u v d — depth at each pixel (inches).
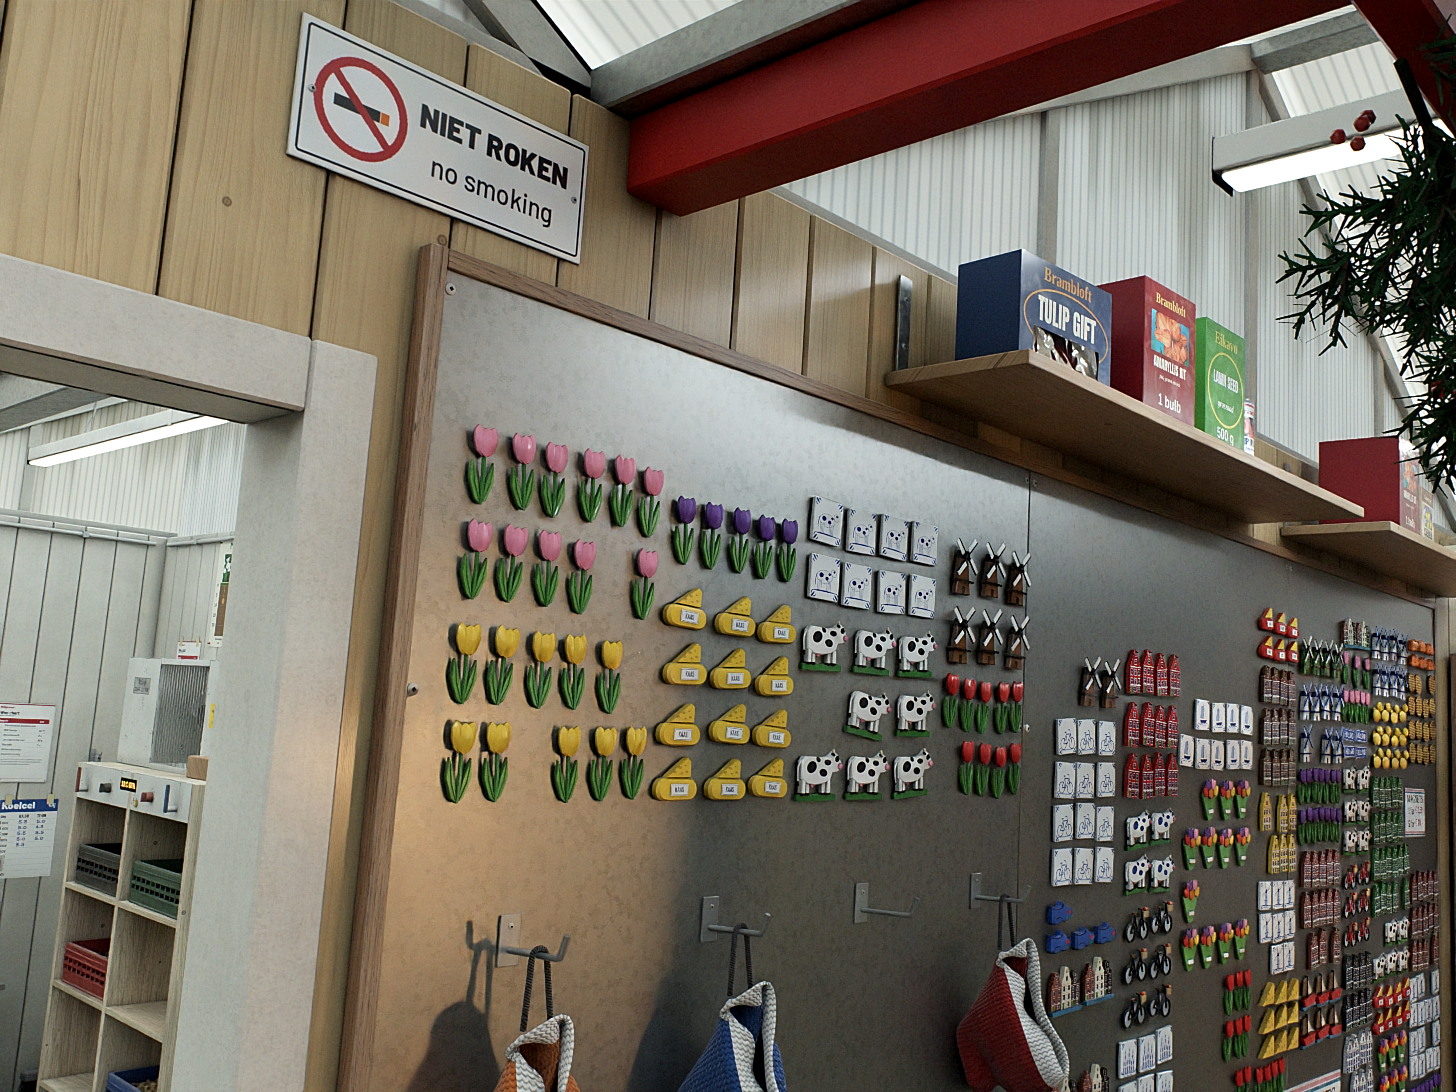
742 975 51.83
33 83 34.42
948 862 62.84
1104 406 63.04
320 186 40.48
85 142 35.32
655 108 49.50
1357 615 108.97
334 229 40.78
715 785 50.58
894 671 60.35
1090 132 82.69
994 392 61.68
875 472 60.02
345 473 40.52
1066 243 79.63
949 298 66.55
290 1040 38.28
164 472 214.32
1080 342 63.87
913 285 64.21
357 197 41.44
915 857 60.86
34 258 34.22
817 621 56.38
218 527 203.48
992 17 38.79
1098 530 75.82
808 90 43.76
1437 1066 118.41
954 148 70.78
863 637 58.13
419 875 41.14
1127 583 78.21
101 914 177.81
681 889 49.58
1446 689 129.85
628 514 48.17
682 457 50.76
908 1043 59.75
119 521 208.61
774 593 54.38
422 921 41.14
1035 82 39.46
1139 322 67.39
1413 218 32.75
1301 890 96.60
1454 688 129.20
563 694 45.67
